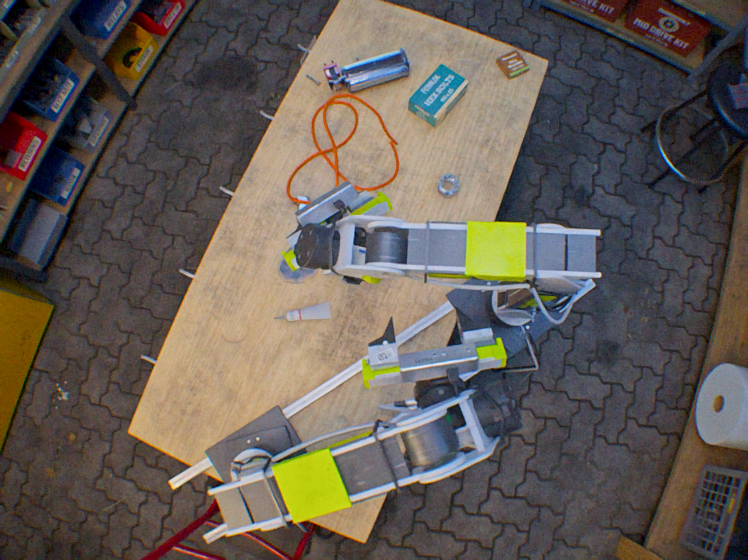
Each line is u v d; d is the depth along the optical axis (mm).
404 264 663
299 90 1210
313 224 684
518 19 2336
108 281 2038
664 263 2080
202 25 2308
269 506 557
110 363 1966
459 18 2323
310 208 715
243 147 2170
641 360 1991
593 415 1944
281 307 1099
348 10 1263
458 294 1082
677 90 2269
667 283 2061
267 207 1146
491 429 562
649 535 1645
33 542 1789
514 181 2148
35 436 1890
